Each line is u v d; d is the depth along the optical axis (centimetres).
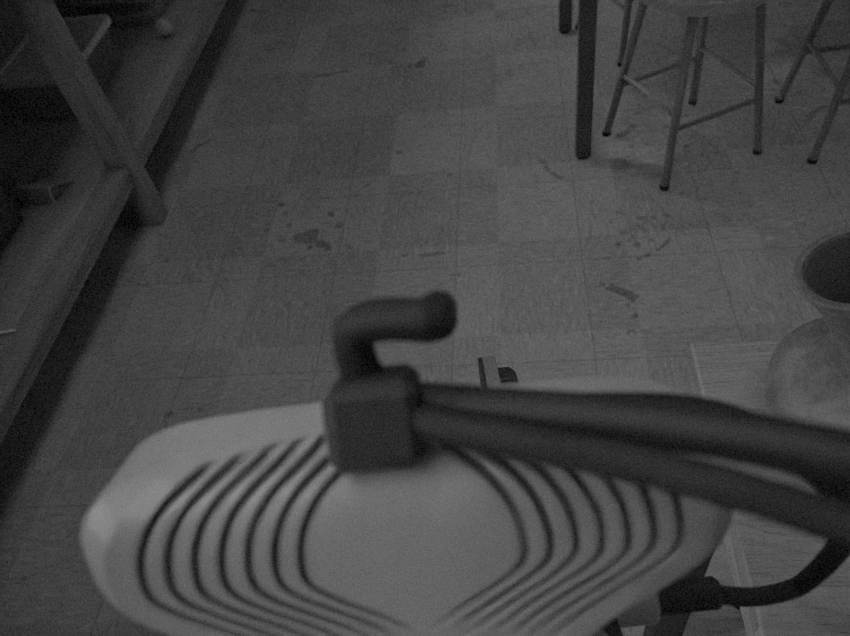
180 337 170.6
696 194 181.8
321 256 183.5
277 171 210.0
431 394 9.3
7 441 156.4
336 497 9.4
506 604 10.3
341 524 9.5
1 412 137.8
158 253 191.8
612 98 193.1
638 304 160.3
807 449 7.1
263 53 257.9
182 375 162.7
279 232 191.7
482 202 189.9
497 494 9.4
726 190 181.4
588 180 190.6
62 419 158.5
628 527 9.9
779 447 7.2
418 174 201.2
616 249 172.4
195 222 198.7
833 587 46.2
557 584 10.2
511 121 212.6
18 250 167.0
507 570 9.9
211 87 246.3
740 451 7.4
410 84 232.8
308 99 234.1
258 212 198.4
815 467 7.1
